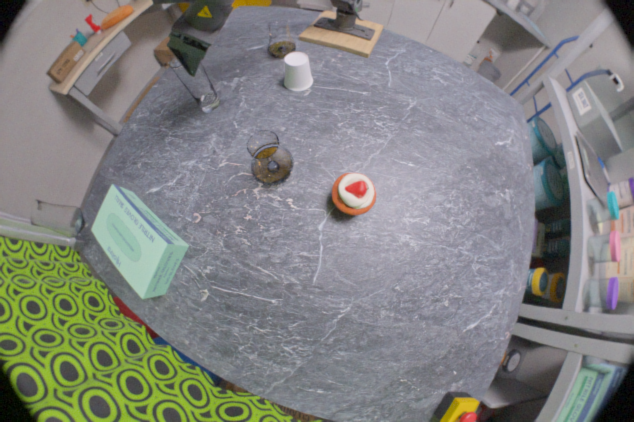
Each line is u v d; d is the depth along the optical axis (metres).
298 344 0.311
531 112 0.828
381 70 0.461
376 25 0.501
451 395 0.255
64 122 0.680
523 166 0.404
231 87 0.443
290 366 0.299
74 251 0.315
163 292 0.316
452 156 0.401
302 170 0.387
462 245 0.353
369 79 0.450
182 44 0.214
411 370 0.293
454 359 0.294
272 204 0.371
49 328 0.111
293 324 0.320
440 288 0.334
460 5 0.761
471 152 0.406
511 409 0.320
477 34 0.883
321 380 0.292
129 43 0.623
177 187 0.378
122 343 0.221
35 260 0.173
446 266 0.344
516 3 0.497
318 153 0.396
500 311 0.314
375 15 1.163
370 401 0.278
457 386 0.274
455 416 0.212
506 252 0.347
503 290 0.326
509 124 0.439
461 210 0.371
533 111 0.807
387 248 0.353
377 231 0.361
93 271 0.940
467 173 0.392
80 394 0.072
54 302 0.154
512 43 0.959
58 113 0.604
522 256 0.343
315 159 0.393
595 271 0.189
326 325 0.320
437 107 0.435
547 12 0.451
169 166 0.390
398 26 1.175
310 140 0.403
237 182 0.381
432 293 0.332
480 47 1.257
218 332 0.312
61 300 0.173
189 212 0.366
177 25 0.185
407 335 0.313
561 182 0.431
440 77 0.467
